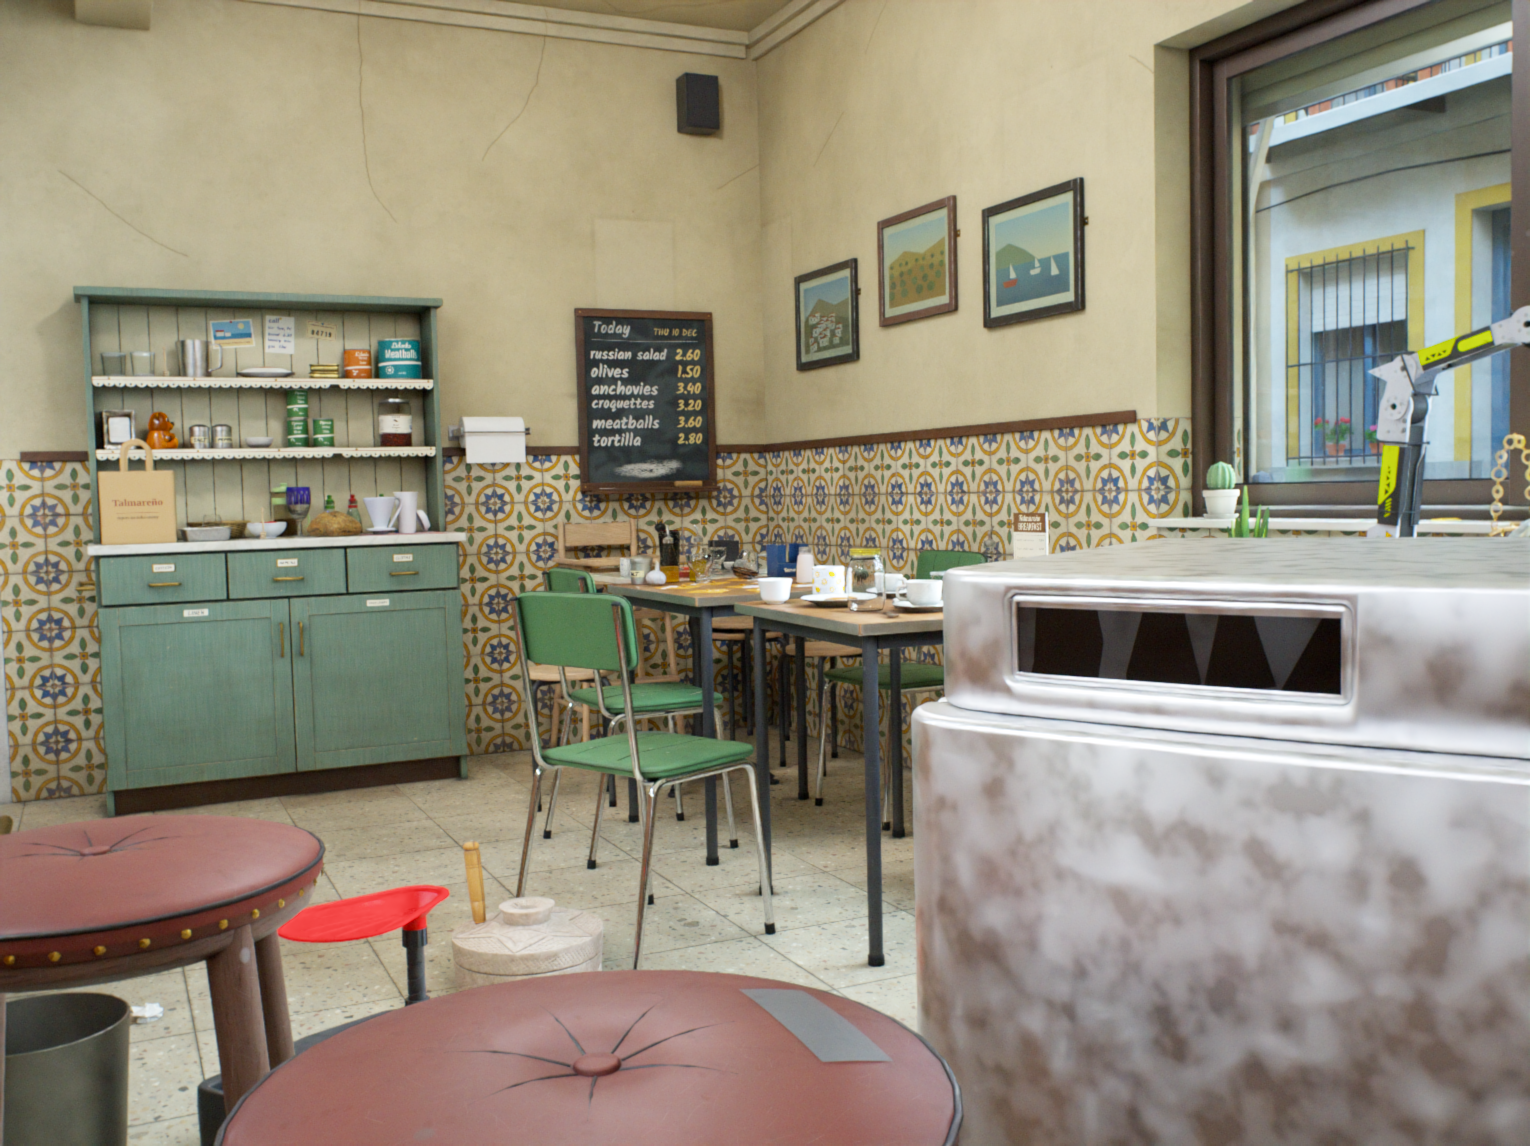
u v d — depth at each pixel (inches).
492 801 188.56
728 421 238.43
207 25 201.47
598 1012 29.07
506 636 223.74
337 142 209.69
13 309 192.64
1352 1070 29.86
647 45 228.32
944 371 190.11
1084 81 160.92
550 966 113.77
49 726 196.68
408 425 209.51
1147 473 154.45
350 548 195.31
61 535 196.30
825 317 219.08
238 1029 41.34
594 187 226.75
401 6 211.63
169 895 40.37
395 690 198.84
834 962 121.20
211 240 202.90
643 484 230.98
